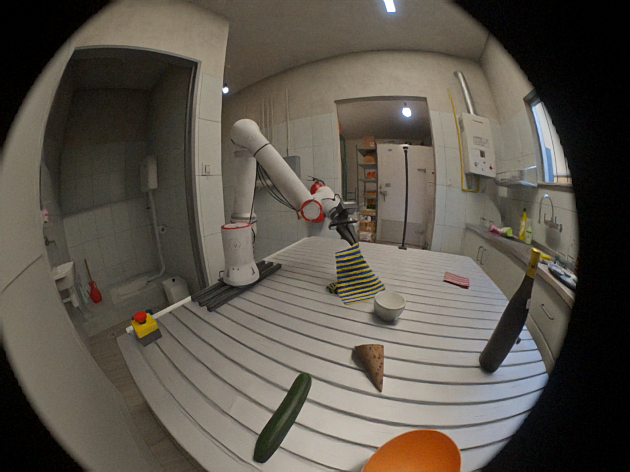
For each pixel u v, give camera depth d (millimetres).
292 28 963
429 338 352
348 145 5477
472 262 742
